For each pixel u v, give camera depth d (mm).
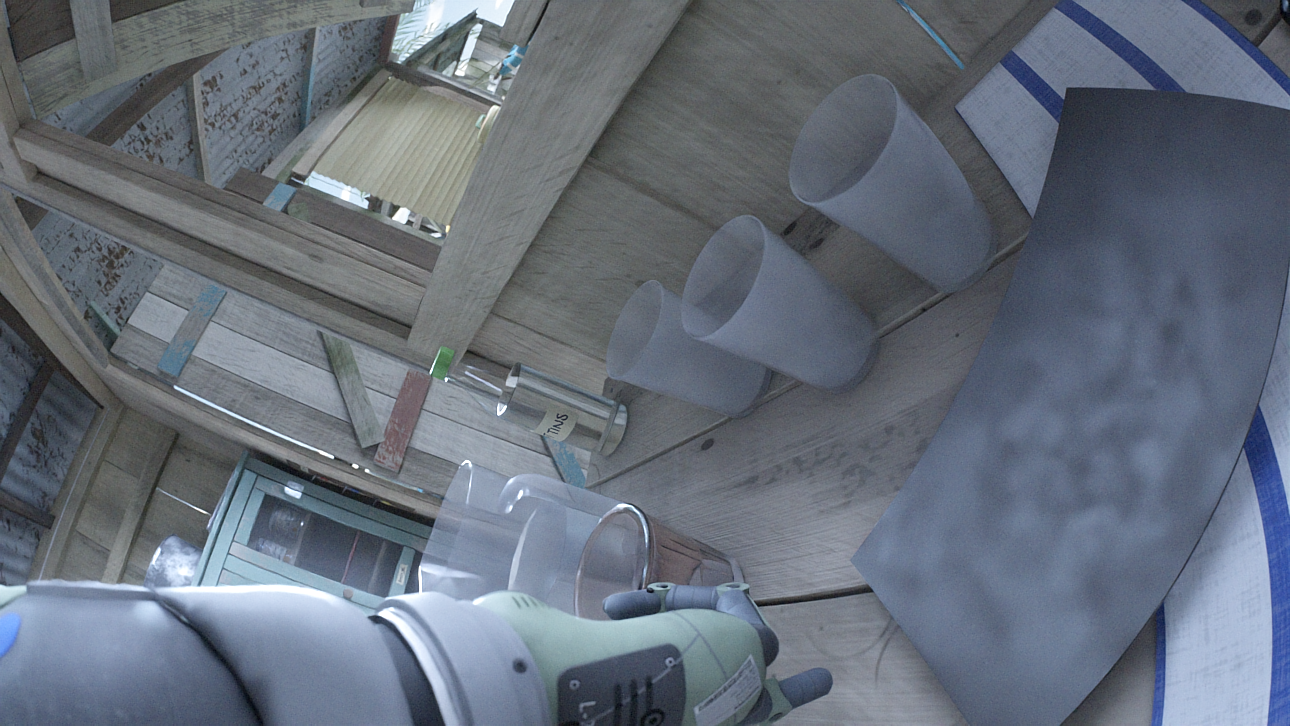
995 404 164
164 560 1336
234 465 1914
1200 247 68
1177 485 69
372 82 3123
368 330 685
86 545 1481
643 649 132
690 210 444
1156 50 80
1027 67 174
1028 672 101
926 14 221
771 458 331
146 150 1506
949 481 176
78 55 467
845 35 259
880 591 189
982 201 211
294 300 661
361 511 1647
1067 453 121
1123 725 58
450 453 1627
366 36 2974
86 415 1702
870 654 191
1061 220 142
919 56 248
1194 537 56
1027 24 173
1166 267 85
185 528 1716
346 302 677
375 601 1533
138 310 1376
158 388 1346
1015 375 157
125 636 64
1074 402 123
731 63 307
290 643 88
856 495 247
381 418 1585
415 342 668
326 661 88
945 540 166
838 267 328
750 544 315
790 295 374
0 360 1192
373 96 3146
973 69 224
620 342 625
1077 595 96
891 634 185
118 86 1155
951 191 236
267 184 1768
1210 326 63
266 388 1478
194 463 1840
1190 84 65
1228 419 51
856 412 271
